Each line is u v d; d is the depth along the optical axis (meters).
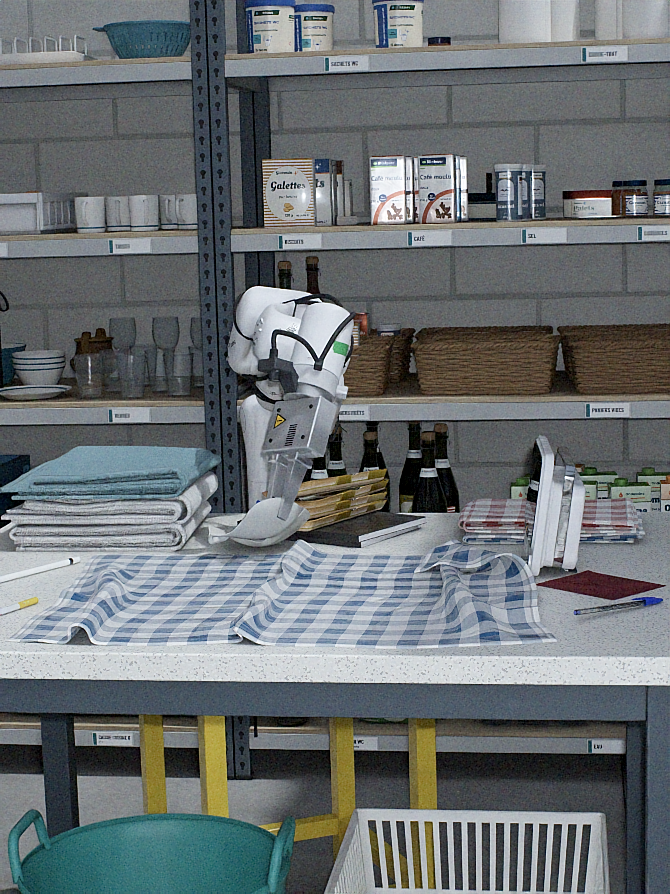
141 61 3.946
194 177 4.591
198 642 1.935
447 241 3.905
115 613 2.063
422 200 3.959
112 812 3.962
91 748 4.436
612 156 4.434
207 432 4.048
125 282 4.657
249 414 3.102
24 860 2.416
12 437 4.766
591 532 2.415
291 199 3.979
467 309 4.542
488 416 3.954
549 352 3.952
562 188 4.463
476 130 4.472
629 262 4.466
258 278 4.551
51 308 4.698
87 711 1.957
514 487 4.016
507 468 4.589
